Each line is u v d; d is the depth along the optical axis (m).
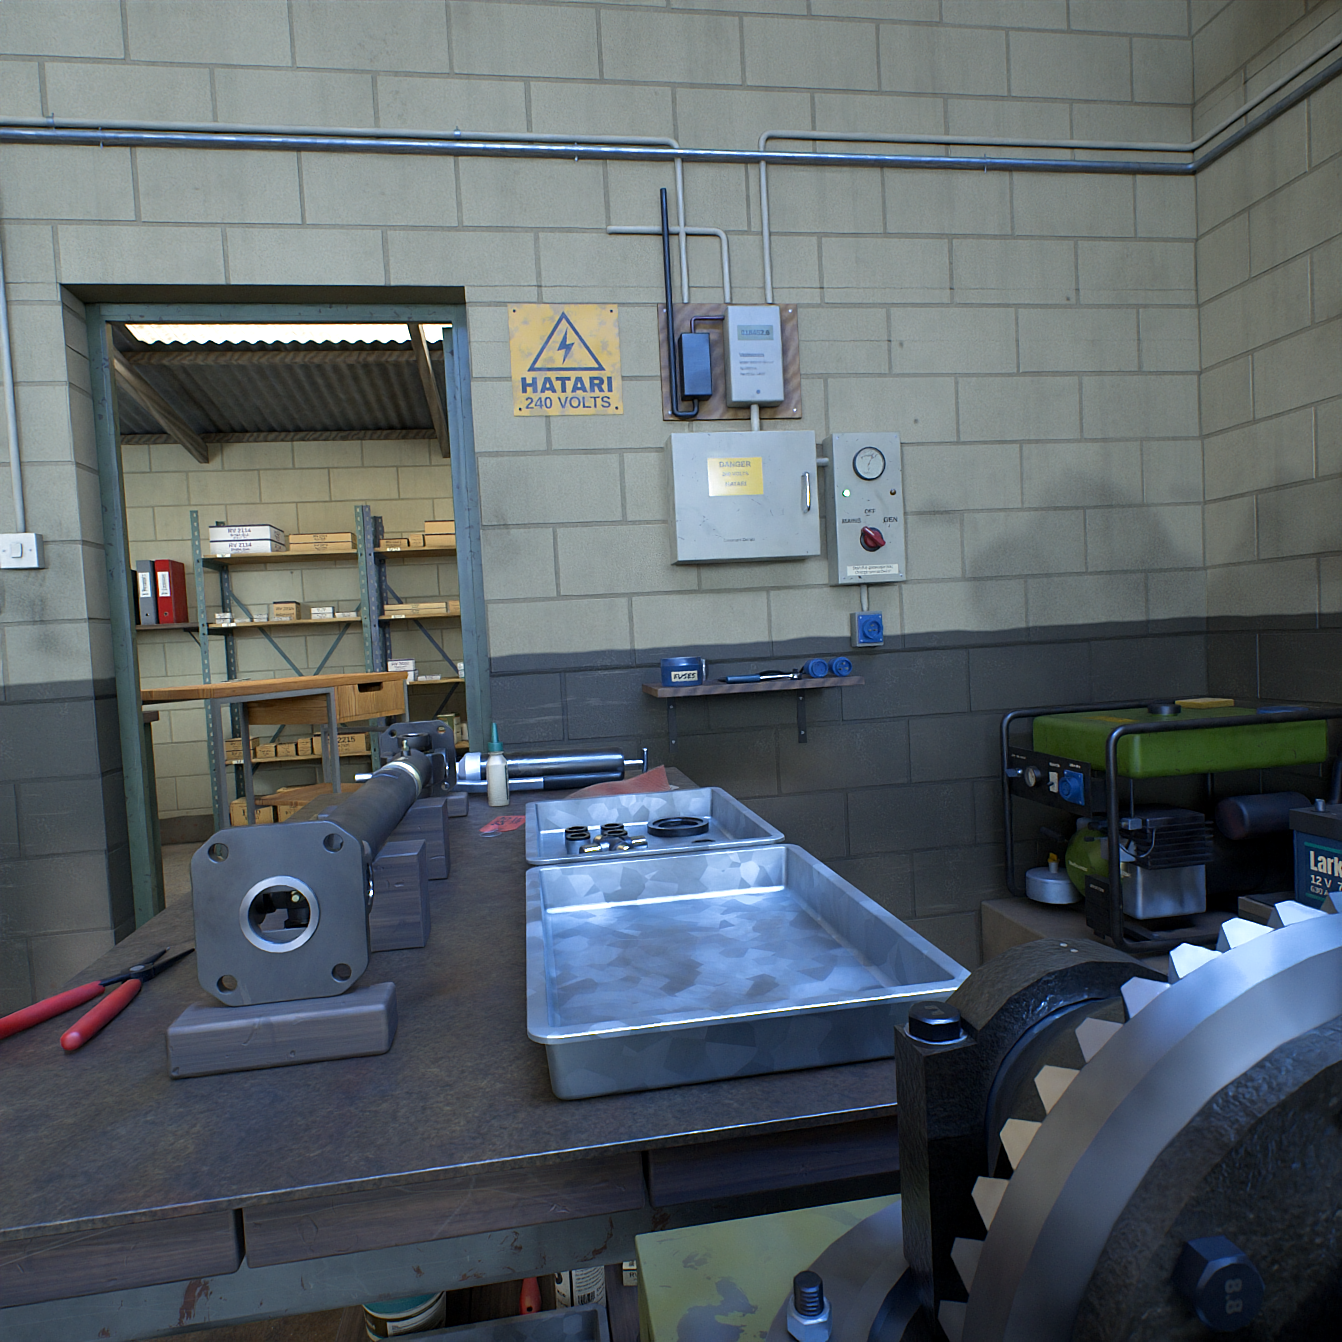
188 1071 0.498
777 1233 0.360
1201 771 2.194
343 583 5.450
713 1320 0.316
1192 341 2.754
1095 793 2.251
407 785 0.926
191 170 2.297
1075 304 2.692
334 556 5.191
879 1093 0.444
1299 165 2.374
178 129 2.277
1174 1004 0.187
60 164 2.250
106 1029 0.573
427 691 5.550
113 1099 0.480
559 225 2.446
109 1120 0.458
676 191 2.479
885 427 2.610
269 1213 0.396
